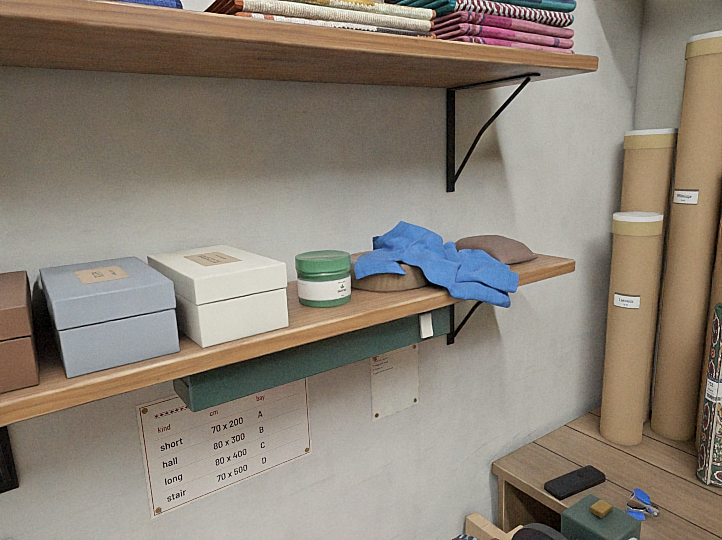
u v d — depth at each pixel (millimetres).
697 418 1459
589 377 1558
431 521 1252
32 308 706
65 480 766
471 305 1209
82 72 695
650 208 1340
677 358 1344
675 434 1386
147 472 833
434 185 1082
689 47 1216
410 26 699
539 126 1241
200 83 782
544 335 1393
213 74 759
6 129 659
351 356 769
